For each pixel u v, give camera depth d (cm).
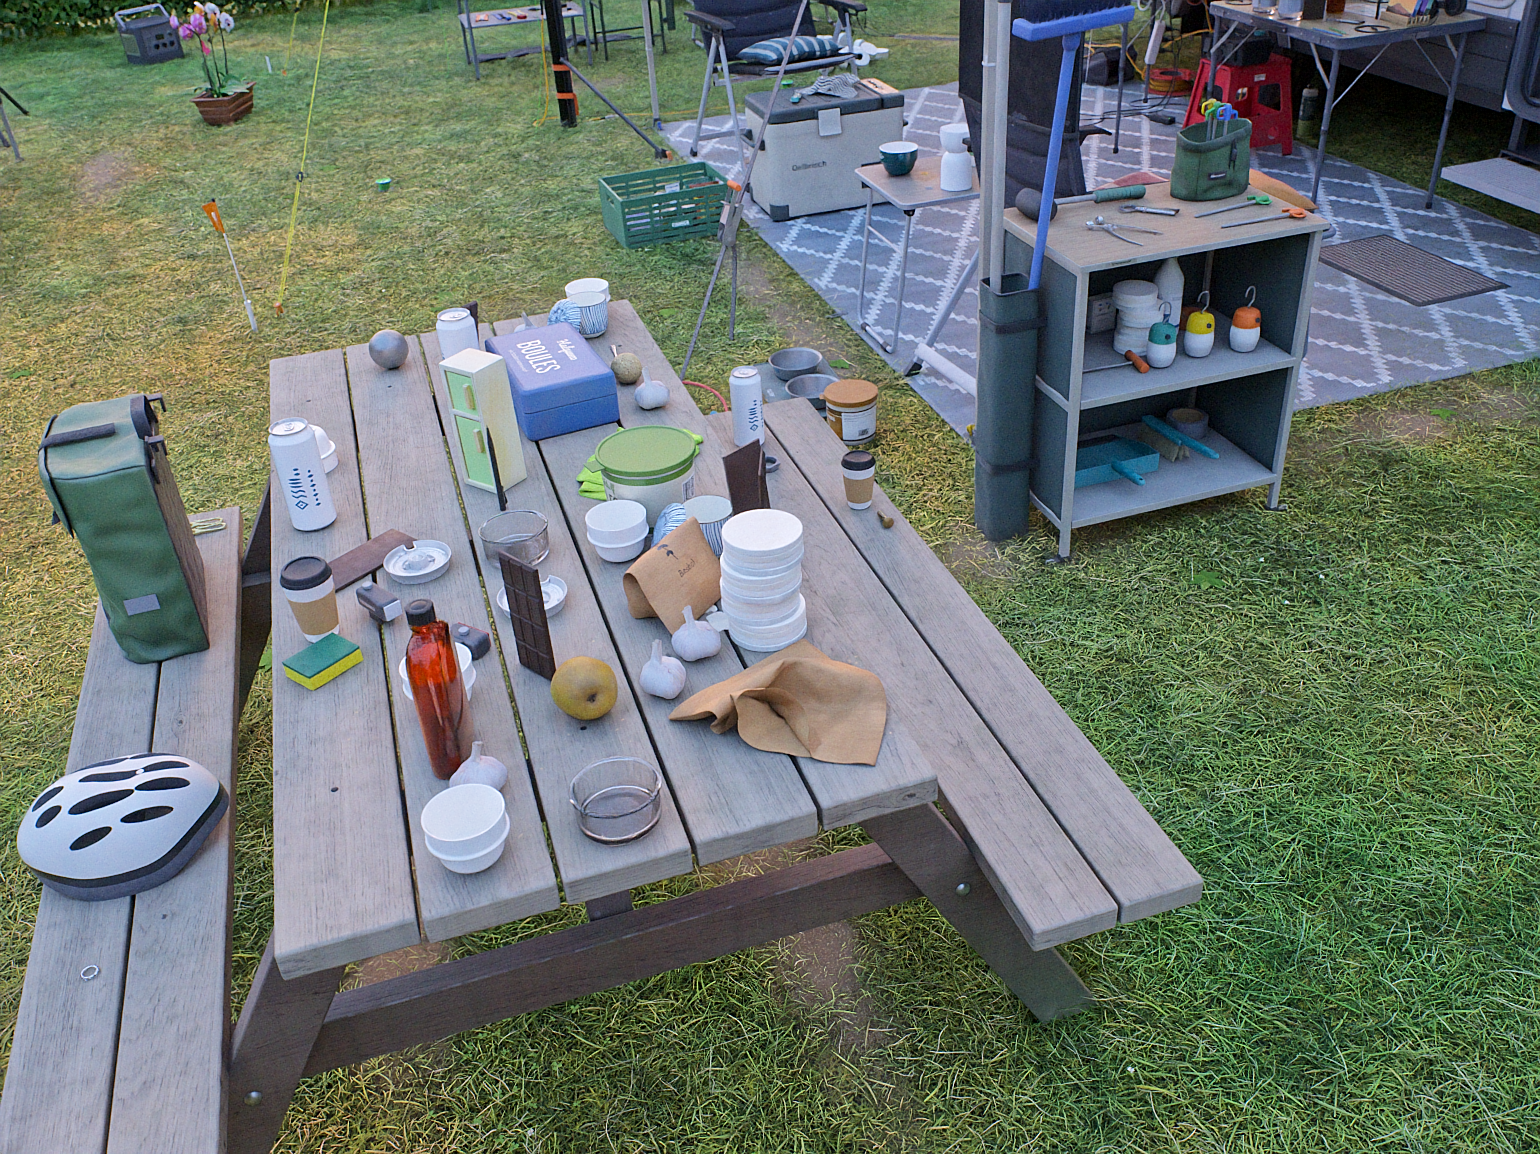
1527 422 366.5
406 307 485.4
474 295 493.0
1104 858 179.2
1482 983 212.1
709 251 518.8
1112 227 299.2
